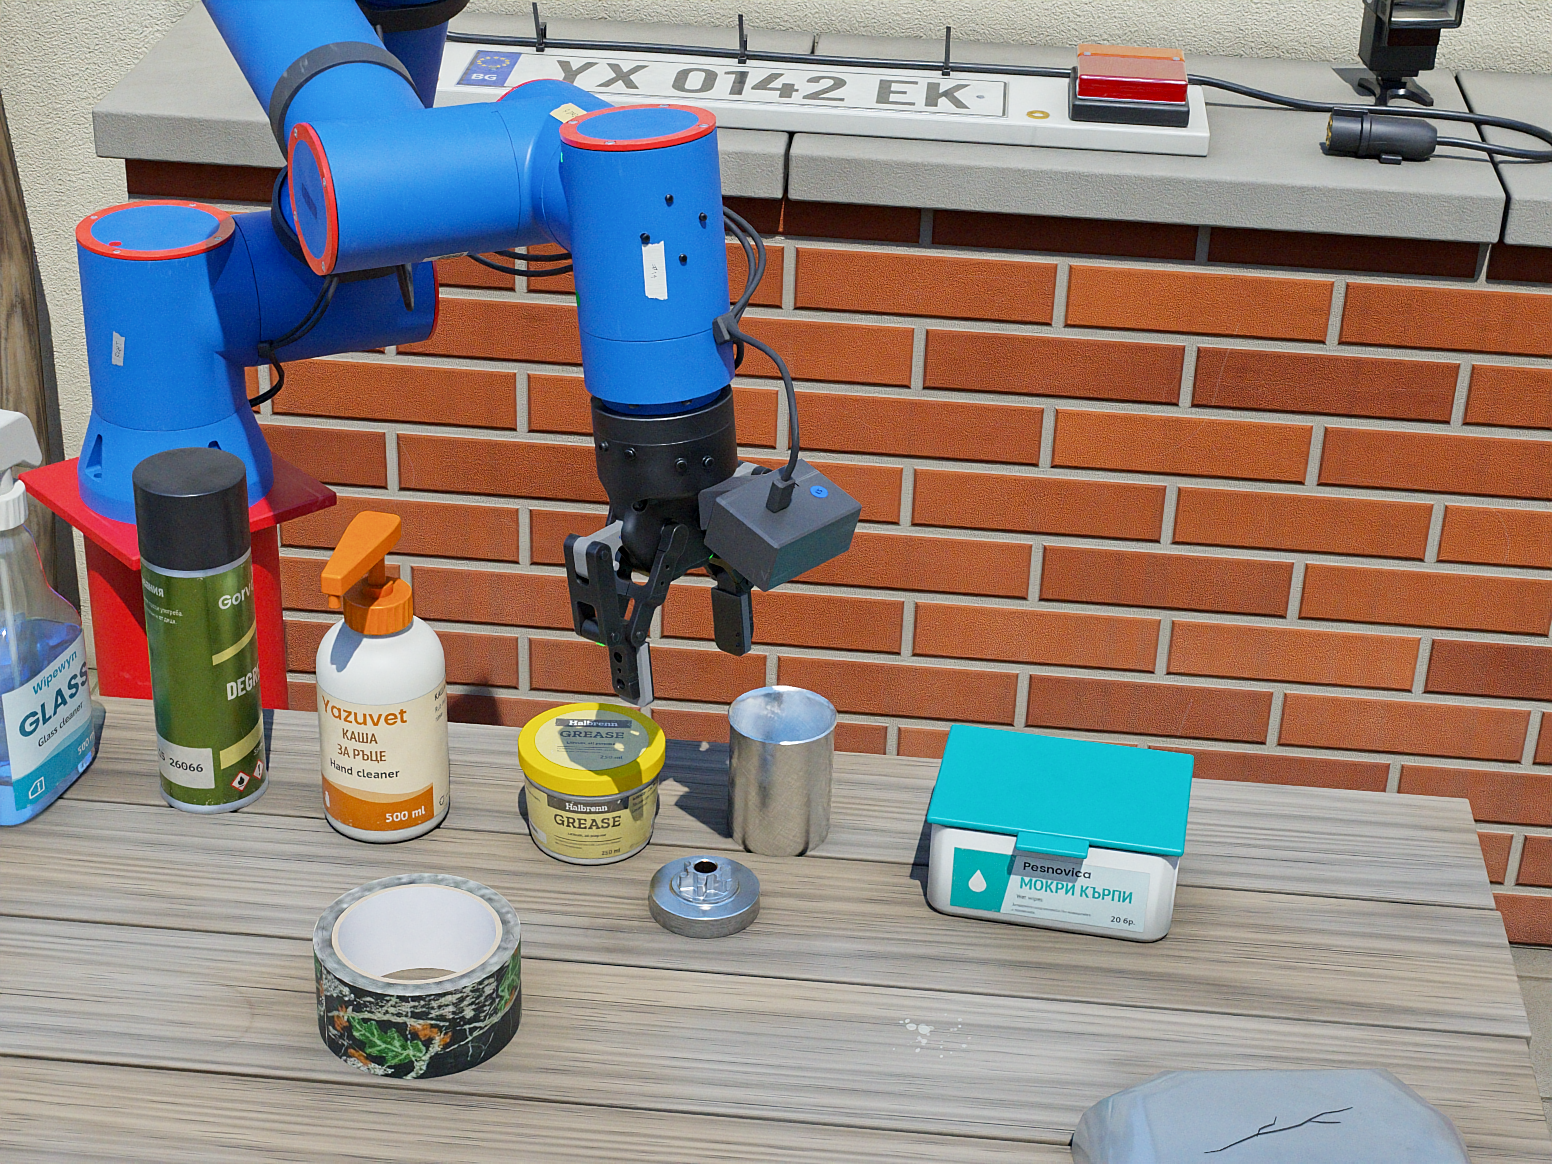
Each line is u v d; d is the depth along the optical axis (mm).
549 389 2633
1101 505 2639
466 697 2812
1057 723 2762
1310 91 2670
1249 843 1603
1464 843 1610
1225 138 2534
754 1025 1433
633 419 1369
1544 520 2604
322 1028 1405
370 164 1361
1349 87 2685
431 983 1368
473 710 2819
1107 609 2693
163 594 1527
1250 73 2715
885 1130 1366
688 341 1351
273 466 2113
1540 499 2593
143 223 1988
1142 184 2448
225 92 2558
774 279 2557
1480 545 2623
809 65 2613
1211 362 2557
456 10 1794
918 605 2711
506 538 2717
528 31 2762
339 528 2729
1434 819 1633
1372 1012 1461
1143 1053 1423
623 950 1488
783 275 2554
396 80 1429
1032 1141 1361
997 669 2738
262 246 1988
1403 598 2658
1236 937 1518
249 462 2043
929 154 2466
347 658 1521
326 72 1422
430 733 1550
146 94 2545
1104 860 1486
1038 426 2605
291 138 1398
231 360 2006
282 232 1971
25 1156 1323
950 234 2519
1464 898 1559
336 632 1539
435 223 1381
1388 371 2545
